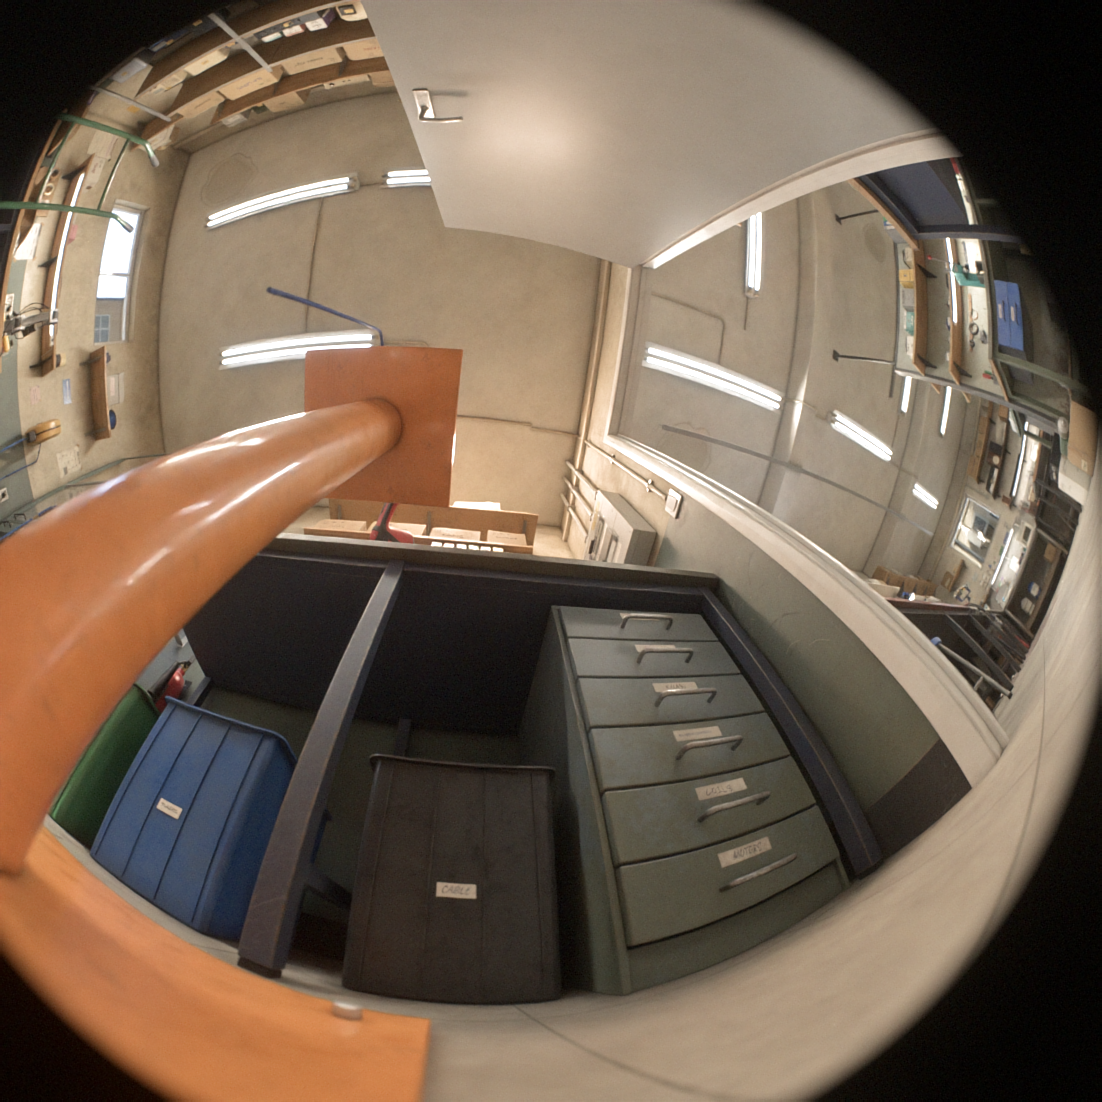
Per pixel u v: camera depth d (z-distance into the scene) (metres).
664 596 0.846
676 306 2.008
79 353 1.094
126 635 0.114
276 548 0.825
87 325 1.052
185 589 0.164
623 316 1.547
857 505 2.699
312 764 0.362
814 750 0.392
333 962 0.371
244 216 1.444
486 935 0.273
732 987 0.086
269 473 0.257
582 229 1.086
